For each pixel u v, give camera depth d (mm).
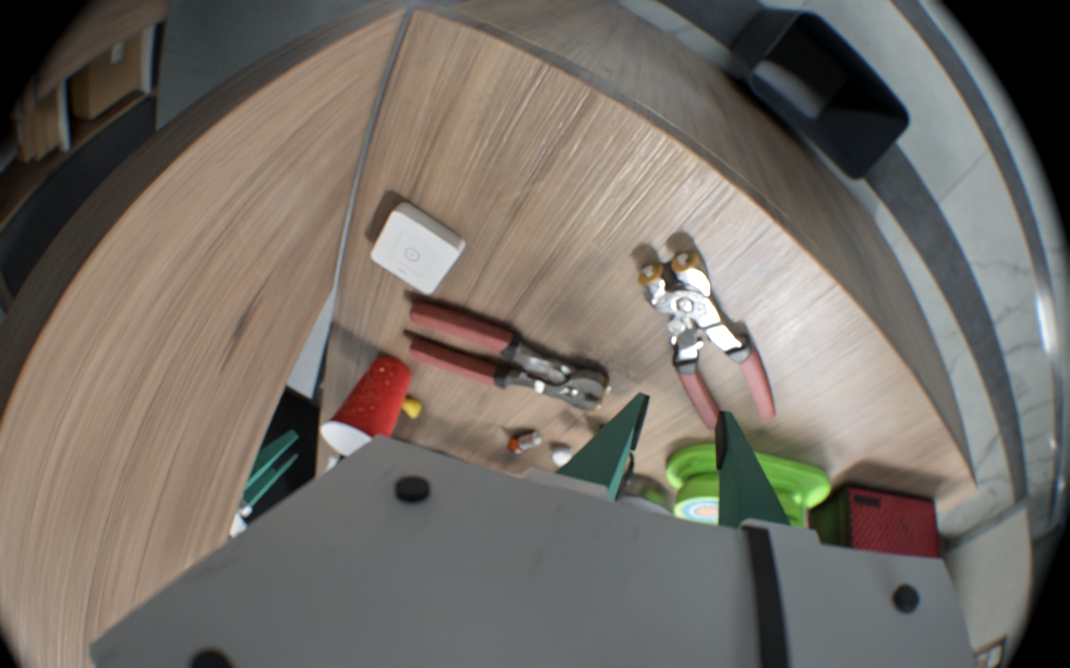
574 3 418
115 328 90
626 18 525
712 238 288
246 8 284
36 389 56
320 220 283
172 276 117
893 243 822
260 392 291
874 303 318
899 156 646
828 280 276
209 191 119
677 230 293
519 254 352
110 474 102
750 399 401
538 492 77
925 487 412
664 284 319
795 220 288
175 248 112
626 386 439
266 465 381
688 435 473
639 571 59
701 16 623
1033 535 1390
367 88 233
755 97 706
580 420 506
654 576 58
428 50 232
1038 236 447
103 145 817
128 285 91
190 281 132
